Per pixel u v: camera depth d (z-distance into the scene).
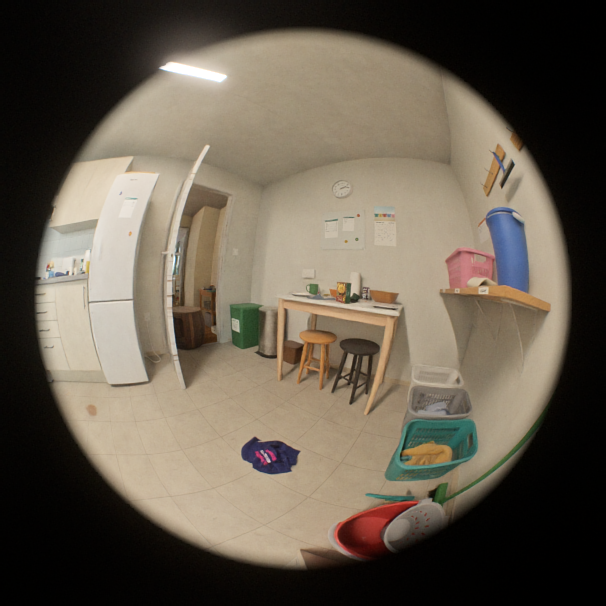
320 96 0.456
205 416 0.749
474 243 0.797
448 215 0.942
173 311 1.566
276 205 2.101
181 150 0.852
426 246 1.140
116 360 0.490
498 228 0.159
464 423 0.302
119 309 0.580
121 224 0.469
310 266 1.835
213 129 0.734
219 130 0.787
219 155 1.257
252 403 1.025
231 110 0.524
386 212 1.321
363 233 1.471
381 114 0.522
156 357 1.210
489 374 0.349
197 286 2.974
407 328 1.283
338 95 0.410
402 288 1.306
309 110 0.672
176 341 1.746
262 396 1.133
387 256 1.368
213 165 1.442
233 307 1.941
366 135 0.917
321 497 0.273
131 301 0.687
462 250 0.584
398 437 0.632
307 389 1.295
